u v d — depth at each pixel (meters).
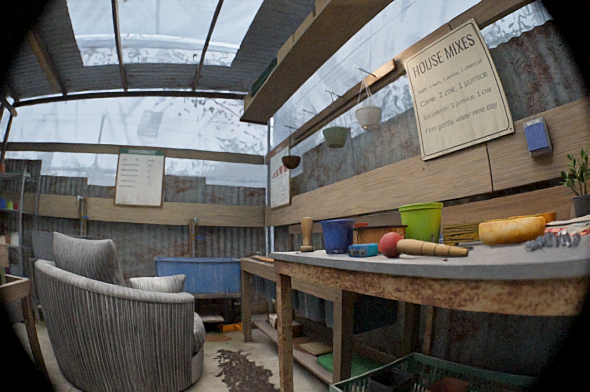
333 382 0.944
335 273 0.525
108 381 0.860
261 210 3.200
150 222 2.659
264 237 3.258
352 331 0.967
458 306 0.273
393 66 1.372
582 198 0.369
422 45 1.189
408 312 1.138
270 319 2.091
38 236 1.663
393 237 0.451
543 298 0.172
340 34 1.587
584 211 0.364
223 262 2.398
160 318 1.082
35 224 1.987
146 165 2.712
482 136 0.909
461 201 1.130
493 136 0.860
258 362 1.706
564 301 0.146
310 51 1.786
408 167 1.317
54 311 0.856
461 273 0.272
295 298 1.542
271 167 3.051
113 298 0.944
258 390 1.289
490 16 0.782
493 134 0.859
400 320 1.387
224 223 2.999
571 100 0.575
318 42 1.681
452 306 0.281
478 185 0.943
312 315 1.318
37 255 1.637
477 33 0.859
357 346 1.685
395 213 1.338
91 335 0.871
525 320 0.717
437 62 1.098
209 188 3.071
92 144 2.467
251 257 2.205
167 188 2.868
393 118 1.569
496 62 0.895
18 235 1.594
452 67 1.020
